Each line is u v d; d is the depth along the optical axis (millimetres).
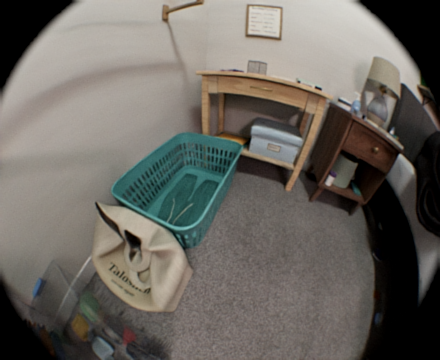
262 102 883
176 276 365
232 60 736
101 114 358
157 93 568
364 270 434
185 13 362
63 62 116
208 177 961
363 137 423
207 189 869
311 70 572
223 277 521
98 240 388
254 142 812
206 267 551
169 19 329
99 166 429
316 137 868
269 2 291
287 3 248
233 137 1000
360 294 340
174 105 724
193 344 305
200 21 490
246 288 485
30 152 145
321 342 231
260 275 524
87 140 345
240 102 946
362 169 686
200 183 917
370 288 335
